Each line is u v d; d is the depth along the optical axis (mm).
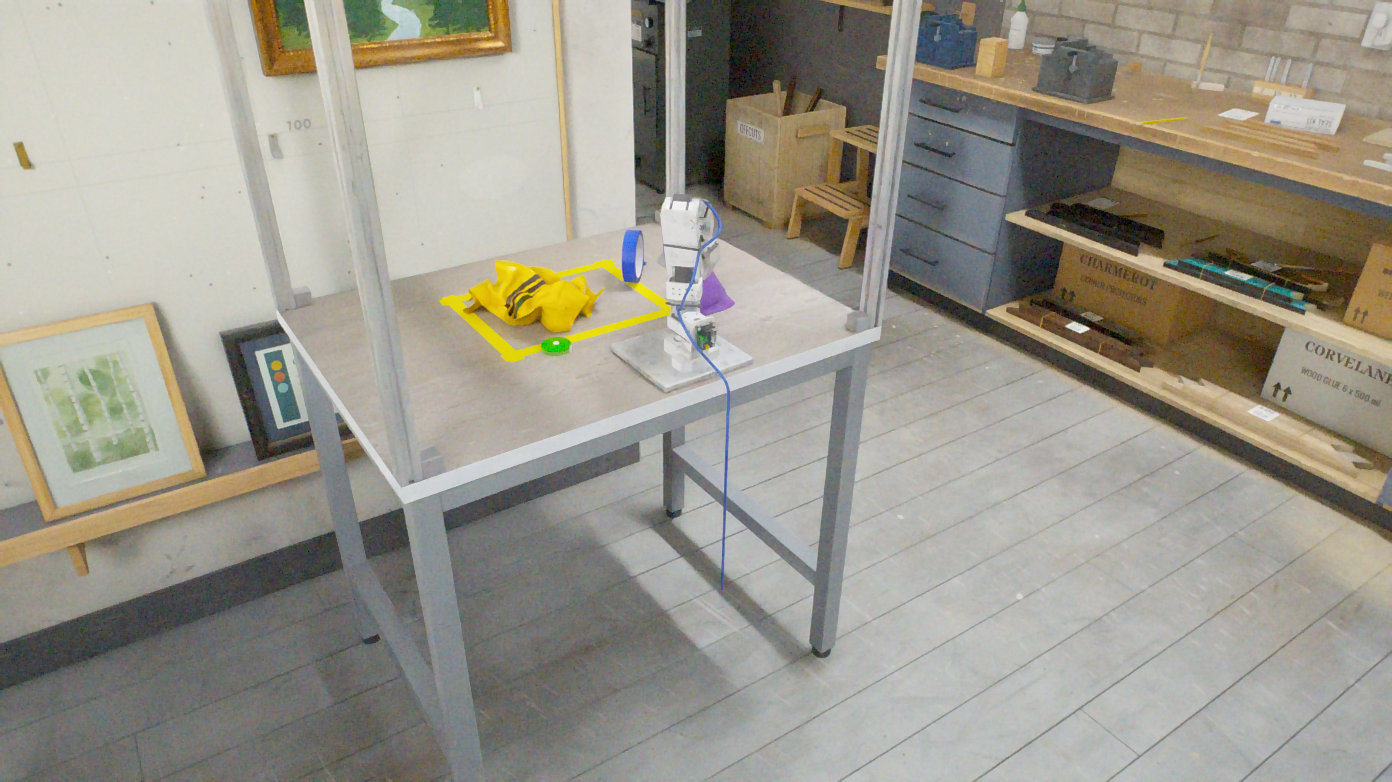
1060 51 2778
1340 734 1871
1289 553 2348
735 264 1853
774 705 1910
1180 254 2827
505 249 2092
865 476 2602
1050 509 2487
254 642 2034
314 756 1787
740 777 1763
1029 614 2147
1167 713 1909
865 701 1923
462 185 1971
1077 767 1795
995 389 3035
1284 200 2903
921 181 3336
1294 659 2042
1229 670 2011
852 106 4408
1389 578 2274
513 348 1535
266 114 1703
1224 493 2561
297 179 1781
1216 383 2864
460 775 1517
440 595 1332
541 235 2127
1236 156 2382
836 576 1910
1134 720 1892
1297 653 2057
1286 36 2800
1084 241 2906
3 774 1742
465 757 1506
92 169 1589
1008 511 2477
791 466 2637
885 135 1463
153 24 1549
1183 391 2782
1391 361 2270
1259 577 2270
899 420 2856
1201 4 2977
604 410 1375
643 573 2251
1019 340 3270
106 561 1922
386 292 1081
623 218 2267
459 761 1502
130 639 2018
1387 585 2252
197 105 1635
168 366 1751
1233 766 1802
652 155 4555
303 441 1906
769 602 2167
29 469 1667
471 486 1282
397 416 1166
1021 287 3341
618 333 1588
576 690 1935
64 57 1502
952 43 3098
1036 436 2792
